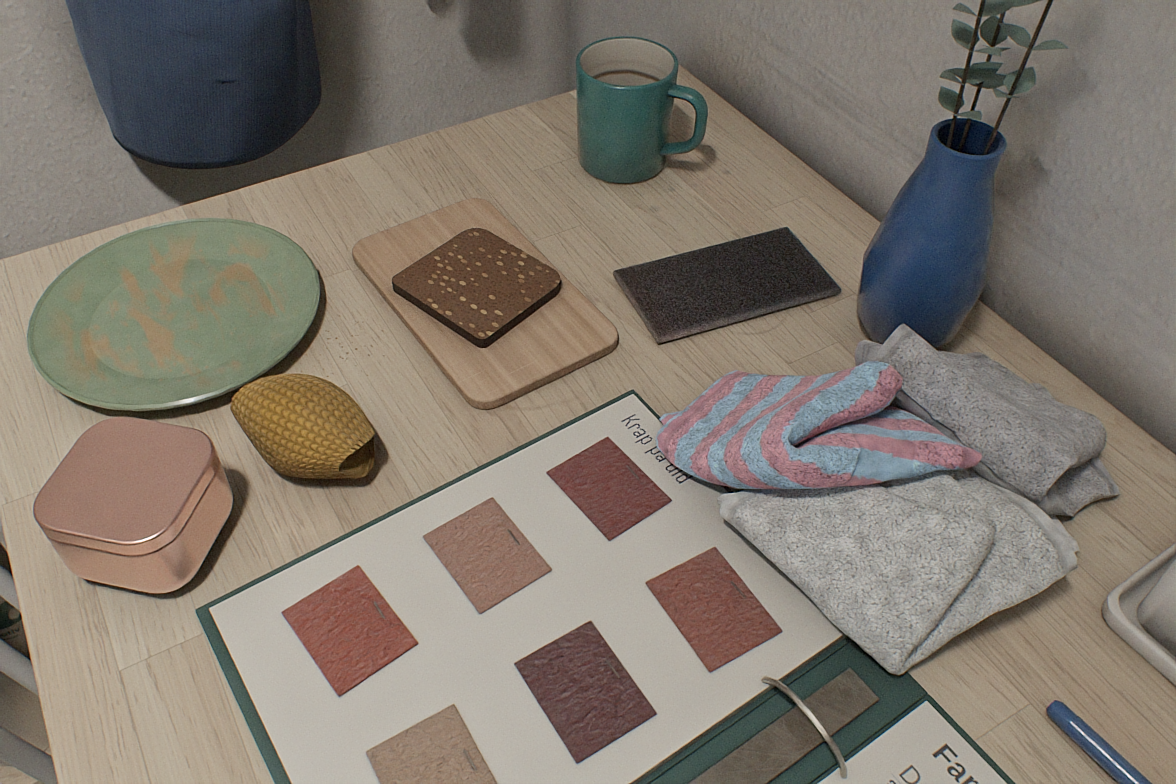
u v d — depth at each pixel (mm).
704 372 676
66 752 491
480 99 1166
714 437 587
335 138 1100
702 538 571
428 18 1064
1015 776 488
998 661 530
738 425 582
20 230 985
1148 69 572
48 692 513
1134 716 510
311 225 784
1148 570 554
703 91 929
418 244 753
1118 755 484
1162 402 643
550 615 536
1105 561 574
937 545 501
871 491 537
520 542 566
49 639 534
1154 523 593
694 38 953
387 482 609
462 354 672
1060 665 529
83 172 980
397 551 563
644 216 796
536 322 694
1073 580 565
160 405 626
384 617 531
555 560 560
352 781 473
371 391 661
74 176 978
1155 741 501
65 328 683
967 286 630
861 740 497
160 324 693
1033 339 719
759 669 515
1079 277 665
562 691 504
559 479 598
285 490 604
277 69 871
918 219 611
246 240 748
